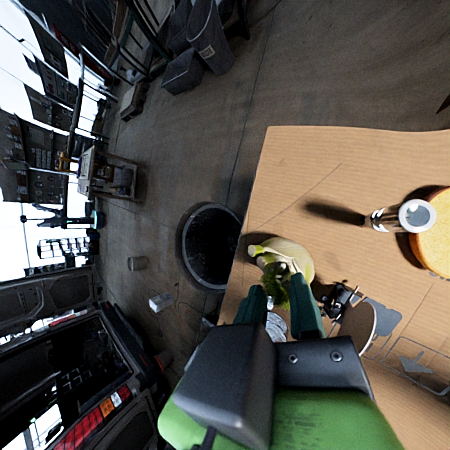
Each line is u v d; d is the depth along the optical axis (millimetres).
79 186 1780
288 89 945
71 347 2057
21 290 1388
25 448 3866
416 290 155
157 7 1798
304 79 870
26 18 2120
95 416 1085
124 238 2690
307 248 234
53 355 1825
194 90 1458
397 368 167
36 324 3246
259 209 273
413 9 589
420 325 153
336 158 197
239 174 1248
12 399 1668
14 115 1943
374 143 166
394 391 169
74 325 1999
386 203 170
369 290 189
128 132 2431
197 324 1712
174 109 1662
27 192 2294
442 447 152
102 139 3449
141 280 2419
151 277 2210
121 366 1801
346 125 790
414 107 590
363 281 193
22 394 1715
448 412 145
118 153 2713
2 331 1325
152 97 1952
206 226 1020
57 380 1860
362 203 187
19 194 2289
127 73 1994
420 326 153
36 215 2805
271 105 1033
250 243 289
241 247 301
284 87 957
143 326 2597
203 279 852
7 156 2062
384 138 157
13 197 2236
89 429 1012
